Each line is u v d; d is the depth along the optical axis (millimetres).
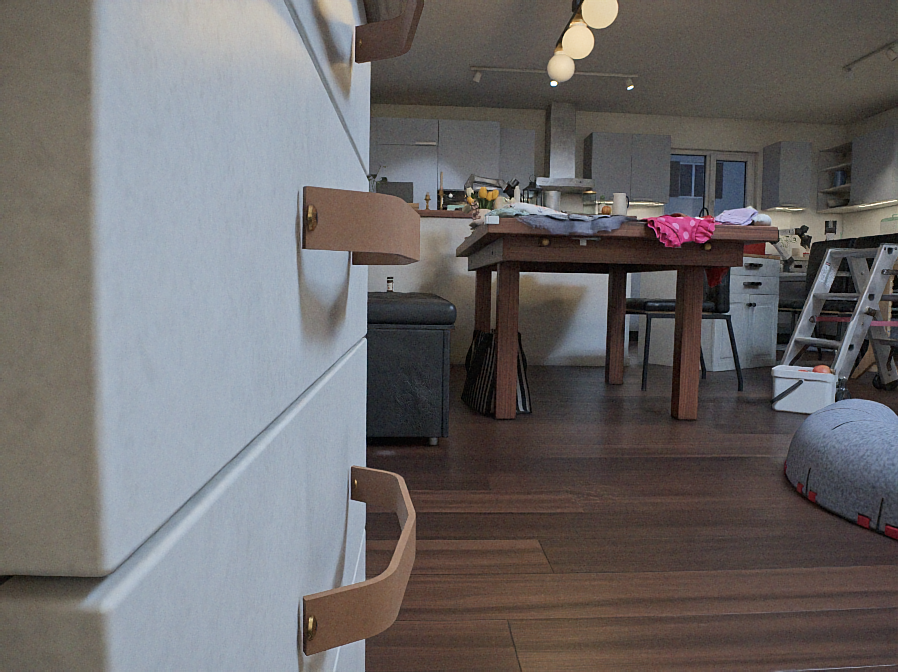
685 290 2507
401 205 228
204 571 116
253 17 143
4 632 78
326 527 279
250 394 148
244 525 143
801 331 3331
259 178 153
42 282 76
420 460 1896
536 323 4292
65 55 74
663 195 6584
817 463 1568
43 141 75
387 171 6149
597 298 4303
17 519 78
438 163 6170
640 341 4591
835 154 6991
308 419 229
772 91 5920
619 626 970
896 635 937
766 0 4050
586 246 2209
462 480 1707
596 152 6515
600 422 2485
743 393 3251
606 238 2208
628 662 874
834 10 4142
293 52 189
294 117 194
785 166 6634
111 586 83
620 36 4748
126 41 81
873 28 4392
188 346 107
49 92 74
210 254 117
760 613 1010
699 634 947
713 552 1253
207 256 116
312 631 209
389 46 343
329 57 264
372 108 6702
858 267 3334
